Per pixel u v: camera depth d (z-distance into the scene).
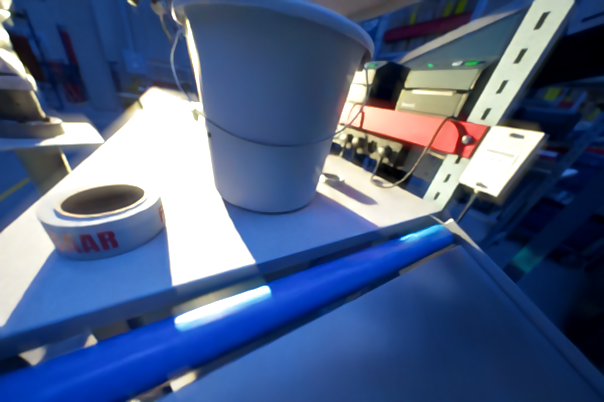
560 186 1.815
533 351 0.270
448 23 1.699
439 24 1.758
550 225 0.618
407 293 0.265
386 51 2.243
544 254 0.635
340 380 0.179
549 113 1.123
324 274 0.238
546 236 0.627
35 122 0.640
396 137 0.545
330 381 0.176
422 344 0.226
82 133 0.746
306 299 0.212
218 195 0.367
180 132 0.739
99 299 0.173
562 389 0.247
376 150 0.618
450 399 0.198
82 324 0.167
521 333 0.284
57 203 0.206
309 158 0.294
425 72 0.572
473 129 0.396
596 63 0.820
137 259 0.216
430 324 0.246
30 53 3.805
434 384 0.202
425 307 0.260
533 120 1.178
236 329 0.175
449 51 0.804
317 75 0.225
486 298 0.307
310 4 0.175
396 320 0.234
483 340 0.256
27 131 0.613
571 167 1.778
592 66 0.847
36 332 0.152
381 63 0.702
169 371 0.149
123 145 0.523
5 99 0.580
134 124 0.739
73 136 0.703
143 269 0.206
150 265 0.212
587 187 0.553
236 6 0.185
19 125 0.598
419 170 0.552
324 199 0.421
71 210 0.223
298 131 0.257
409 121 0.508
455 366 0.222
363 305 0.233
